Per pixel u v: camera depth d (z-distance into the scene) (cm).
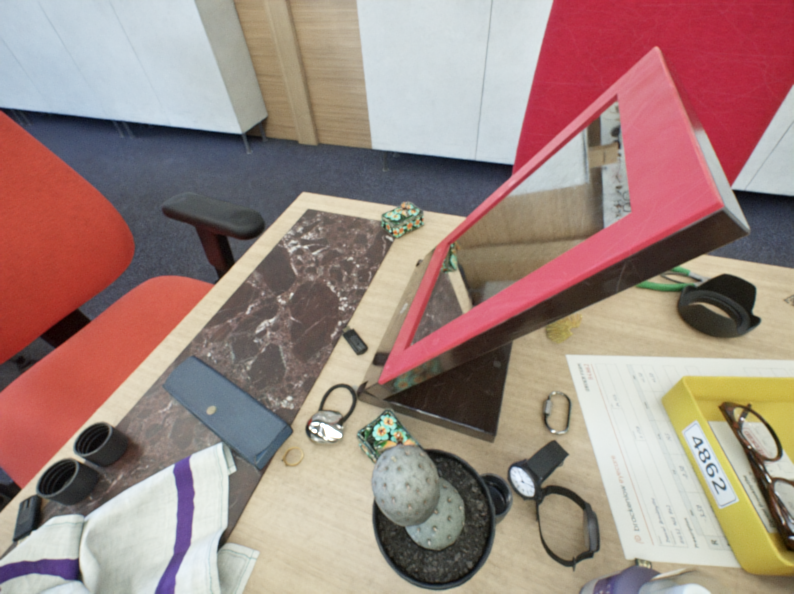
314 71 224.3
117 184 235.5
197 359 46.0
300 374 46.4
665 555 32.0
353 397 43.5
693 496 34.9
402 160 234.7
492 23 152.6
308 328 51.5
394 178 219.9
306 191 215.7
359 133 243.3
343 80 222.0
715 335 45.8
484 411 39.7
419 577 24.8
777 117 142.5
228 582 32.5
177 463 37.8
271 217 199.4
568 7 75.7
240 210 73.1
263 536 34.8
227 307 55.2
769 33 64.3
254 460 37.4
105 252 80.3
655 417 40.3
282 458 39.1
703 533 32.9
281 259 62.1
